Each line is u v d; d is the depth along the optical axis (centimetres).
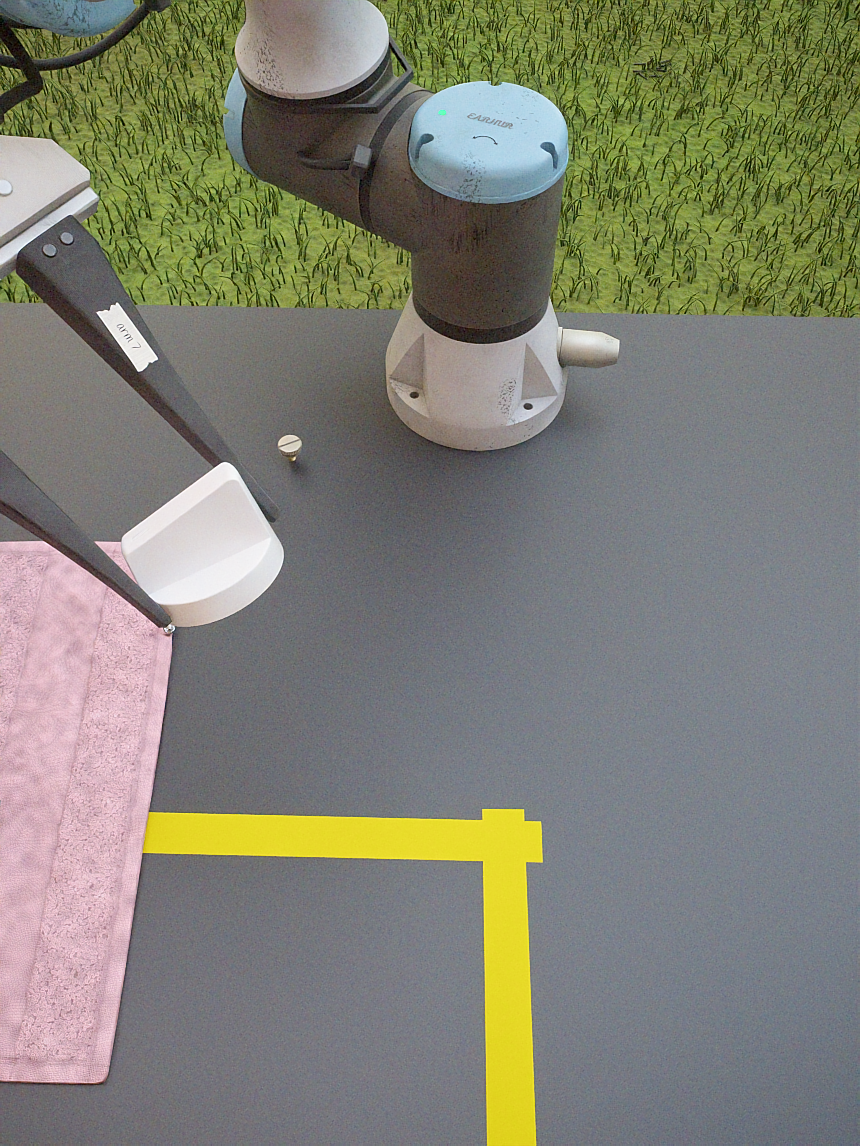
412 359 71.8
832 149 239.9
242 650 64.7
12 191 35.4
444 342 68.7
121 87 250.9
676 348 79.3
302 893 56.5
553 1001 53.6
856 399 76.5
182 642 65.0
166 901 56.3
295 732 61.7
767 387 77.1
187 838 58.2
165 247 219.1
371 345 79.3
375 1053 52.2
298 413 75.5
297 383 77.1
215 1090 51.2
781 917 56.0
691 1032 52.8
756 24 270.9
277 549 36.7
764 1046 52.5
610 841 58.2
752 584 67.6
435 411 71.8
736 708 62.7
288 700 62.9
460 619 66.0
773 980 54.2
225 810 59.1
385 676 63.8
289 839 58.2
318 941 55.2
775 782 60.2
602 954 54.9
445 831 58.5
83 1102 50.9
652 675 63.9
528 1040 52.5
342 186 64.5
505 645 65.0
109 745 60.8
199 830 58.4
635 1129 50.4
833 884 57.0
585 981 54.1
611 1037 52.7
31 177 35.7
